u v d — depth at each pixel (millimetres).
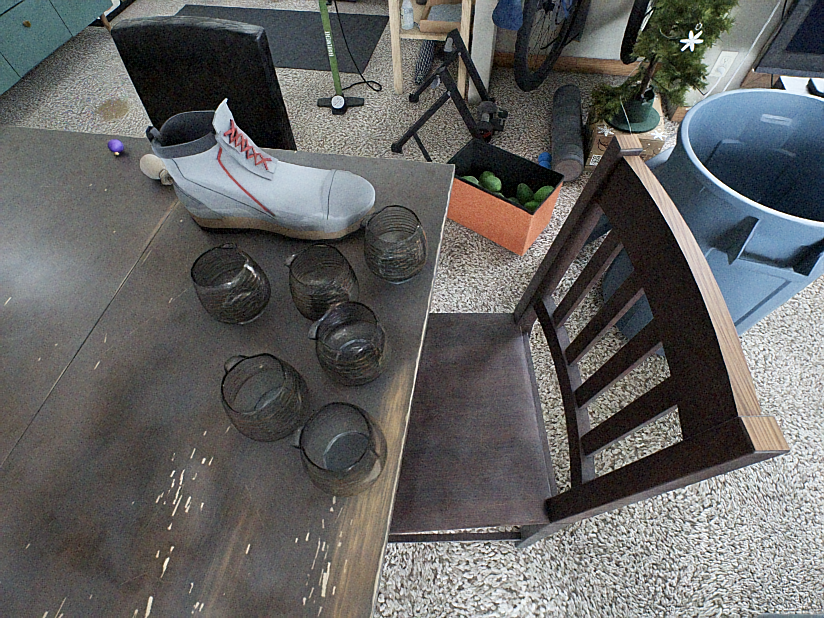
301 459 408
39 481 484
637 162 546
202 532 449
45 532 455
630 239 554
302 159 776
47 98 2598
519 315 887
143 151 804
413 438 787
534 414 802
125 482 480
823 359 1501
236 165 584
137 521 457
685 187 1103
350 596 414
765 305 1188
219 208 633
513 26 1596
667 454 436
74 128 2418
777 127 1250
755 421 352
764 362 1503
